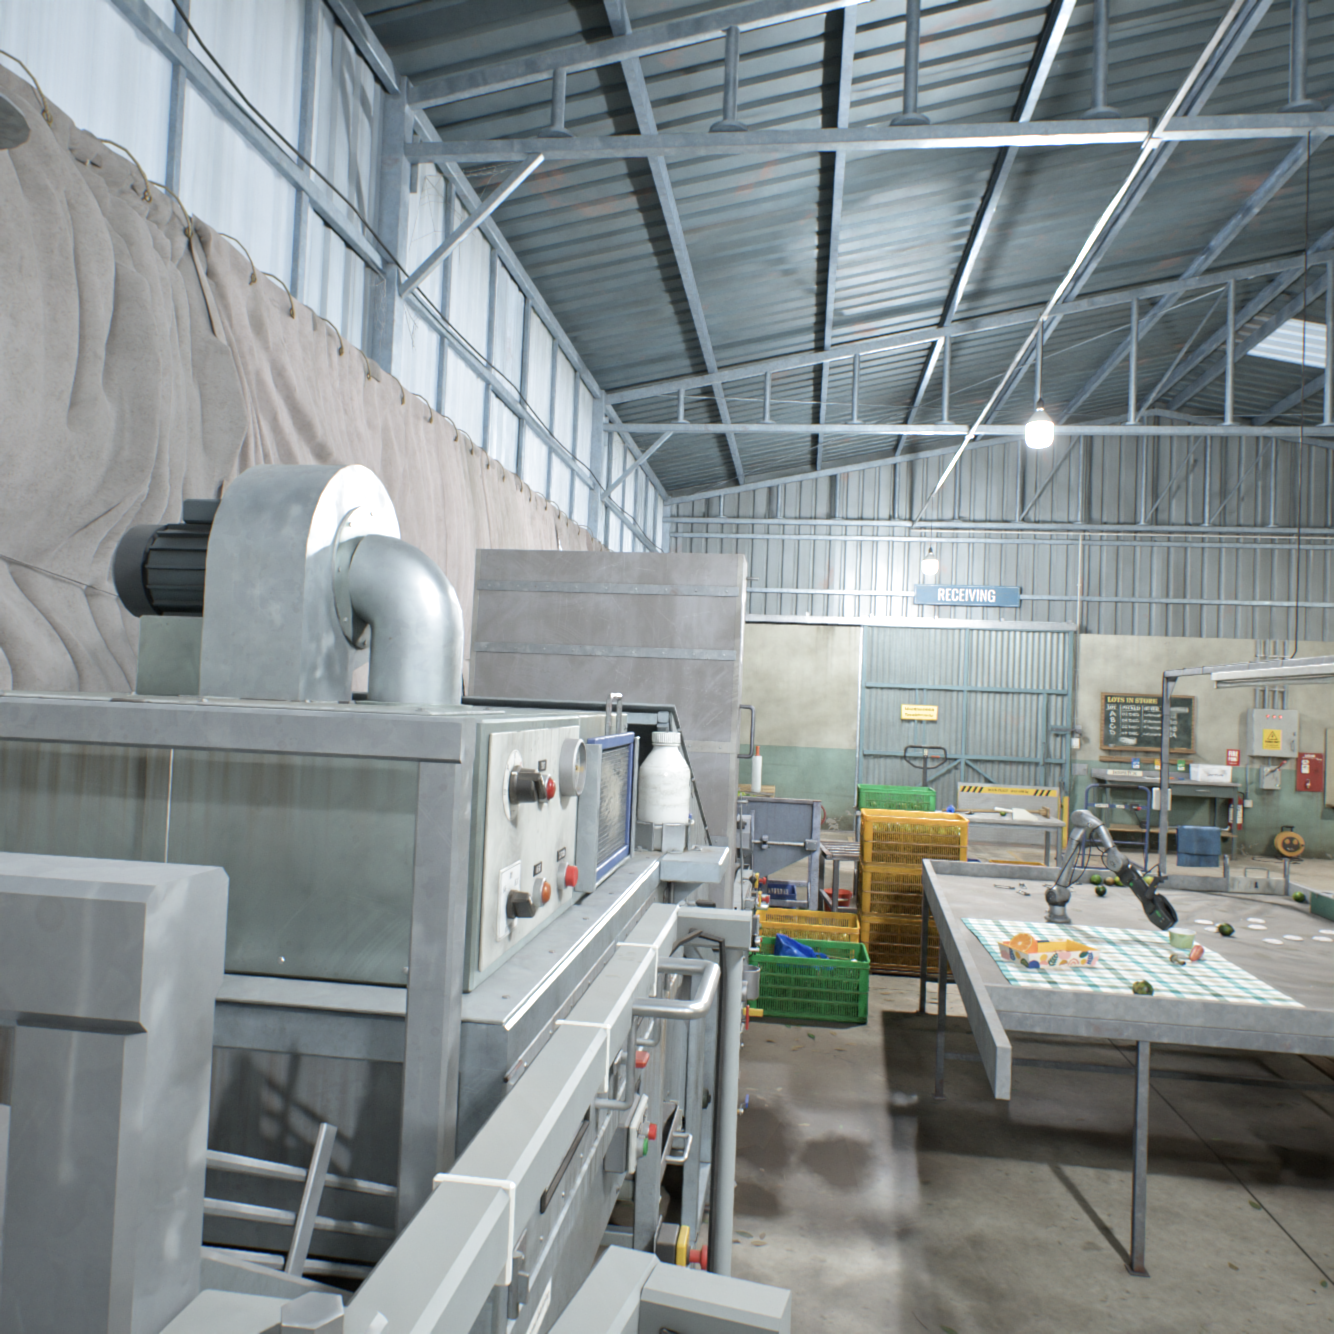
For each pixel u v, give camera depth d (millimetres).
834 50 4857
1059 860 7959
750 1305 379
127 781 916
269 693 1234
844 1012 5054
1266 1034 2853
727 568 3214
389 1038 814
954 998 5571
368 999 842
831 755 12891
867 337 8869
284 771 897
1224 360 10888
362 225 4269
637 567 3253
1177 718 12337
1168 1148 3732
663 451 11441
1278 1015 2850
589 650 3254
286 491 1279
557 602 3280
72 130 2450
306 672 1247
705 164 5678
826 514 13148
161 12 2931
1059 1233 3086
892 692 12786
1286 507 12408
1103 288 8543
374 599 1336
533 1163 346
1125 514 12653
